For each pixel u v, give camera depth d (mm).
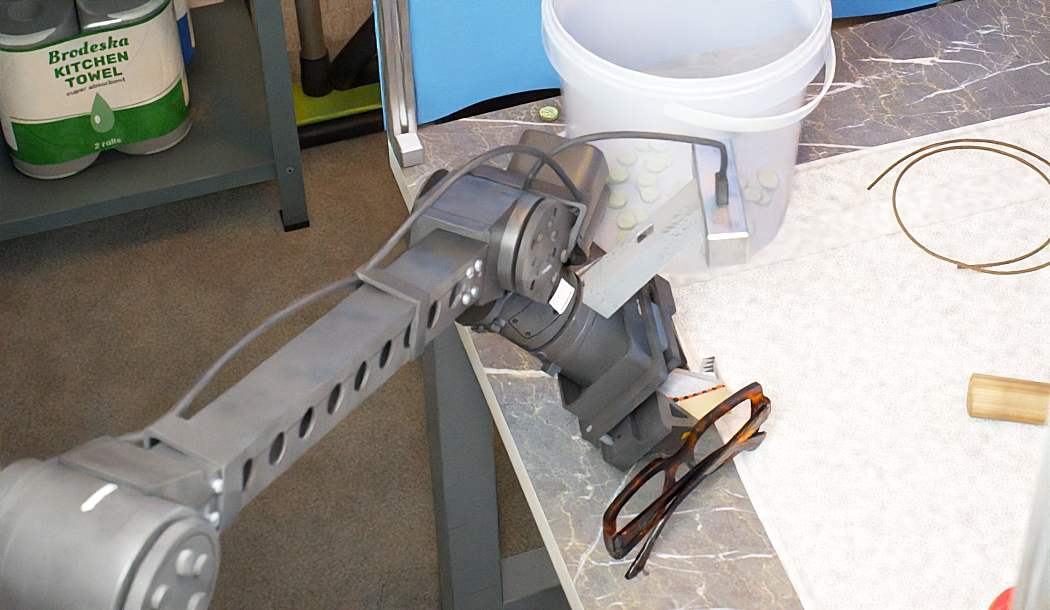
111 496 773
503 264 1111
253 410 885
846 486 1256
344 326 973
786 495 1251
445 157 1506
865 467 1268
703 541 1228
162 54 2402
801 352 1346
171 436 844
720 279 1400
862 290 1391
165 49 2404
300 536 2167
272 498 2208
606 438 1224
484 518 1754
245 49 2645
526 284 1118
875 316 1372
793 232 1437
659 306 1269
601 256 1423
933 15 1645
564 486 1261
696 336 1357
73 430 2284
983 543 1222
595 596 1196
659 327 1249
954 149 1507
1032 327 1364
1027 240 1431
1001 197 1466
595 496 1255
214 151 2485
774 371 1332
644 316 1244
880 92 1567
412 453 2258
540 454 1282
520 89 1565
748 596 1196
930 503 1246
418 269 1046
